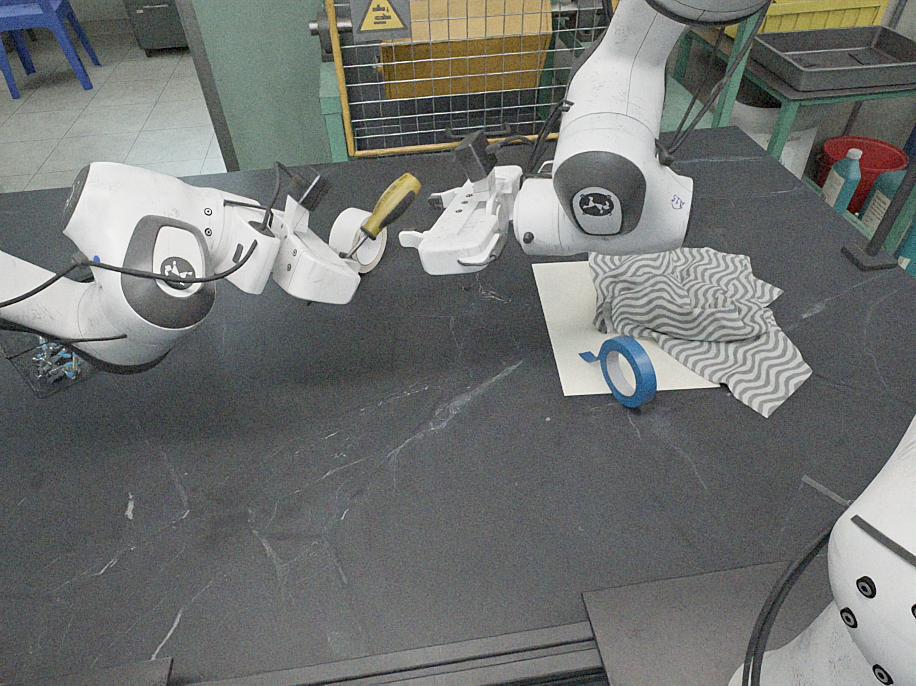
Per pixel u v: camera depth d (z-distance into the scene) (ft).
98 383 2.798
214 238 2.059
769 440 2.454
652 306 2.873
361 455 2.458
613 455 2.422
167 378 2.809
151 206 1.905
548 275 3.298
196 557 2.154
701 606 1.828
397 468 2.407
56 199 4.069
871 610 0.736
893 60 5.490
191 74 12.719
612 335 2.934
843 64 5.454
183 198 1.984
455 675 1.726
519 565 2.098
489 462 2.415
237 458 2.465
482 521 2.225
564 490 2.311
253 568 2.118
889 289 3.129
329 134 4.607
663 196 1.920
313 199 2.274
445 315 3.080
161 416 2.641
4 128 10.953
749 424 2.516
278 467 2.426
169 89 12.127
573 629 1.809
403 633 1.942
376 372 2.799
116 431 2.586
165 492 2.356
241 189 4.096
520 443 2.479
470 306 3.126
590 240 2.136
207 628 1.972
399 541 2.176
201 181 4.195
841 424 2.503
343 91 4.385
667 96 5.927
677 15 1.291
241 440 2.532
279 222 2.350
